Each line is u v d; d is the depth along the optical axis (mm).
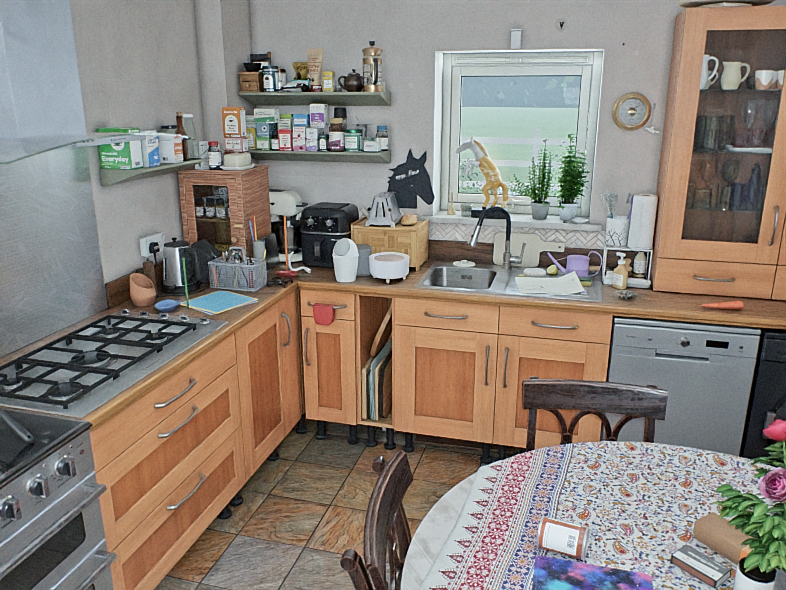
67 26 2168
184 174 3251
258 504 3025
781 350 2728
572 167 3405
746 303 2910
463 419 3260
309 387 3438
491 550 1588
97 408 1955
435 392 3259
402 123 3520
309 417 3491
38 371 2258
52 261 2529
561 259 3480
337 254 3194
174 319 2706
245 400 2859
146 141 2753
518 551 1585
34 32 2039
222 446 2693
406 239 3412
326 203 3597
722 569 1488
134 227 2997
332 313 3224
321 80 3572
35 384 2157
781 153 2782
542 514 1723
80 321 2696
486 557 1564
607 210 3364
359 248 3339
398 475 1779
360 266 3336
